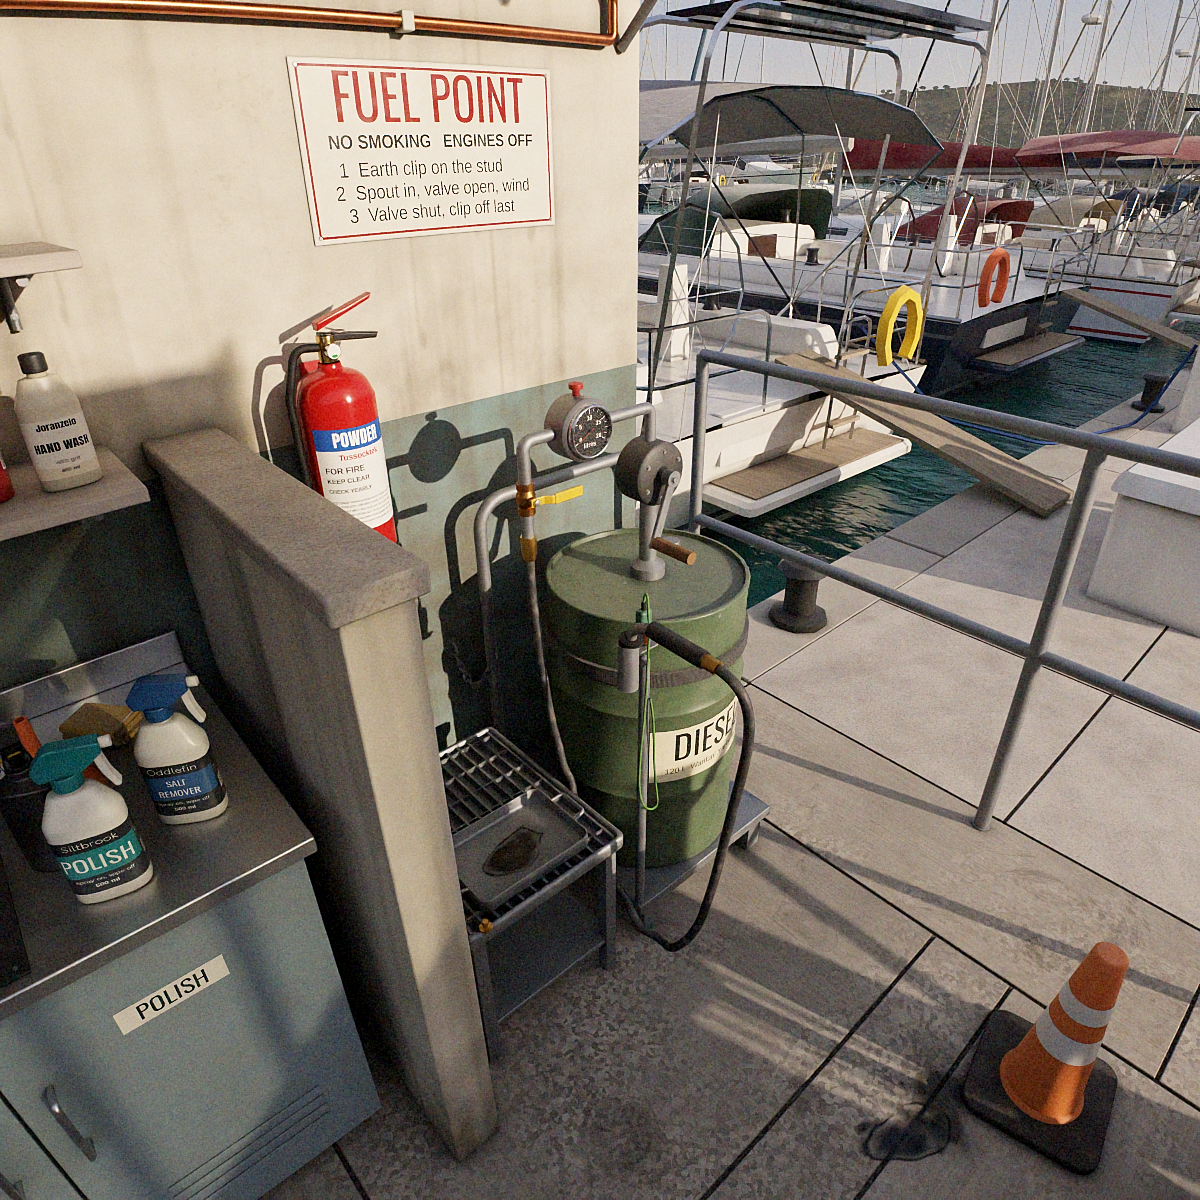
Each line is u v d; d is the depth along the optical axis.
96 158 1.129
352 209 1.409
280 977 1.178
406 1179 1.454
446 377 1.676
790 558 2.413
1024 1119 1.501
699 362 2.418
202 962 1.070
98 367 1.235
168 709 1.048
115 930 0.961
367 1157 1.488
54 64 1.052
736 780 1.342
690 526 2.698
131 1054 1.043
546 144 1.622
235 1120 1.223
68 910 0.986
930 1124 1.523
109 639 1.402
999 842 2.169
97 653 1.396
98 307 1.204
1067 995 1.410
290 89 1.269
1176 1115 1.507
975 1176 1.434
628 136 1.756
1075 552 1.770
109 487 1.100
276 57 1.237
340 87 1.316
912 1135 1.505
